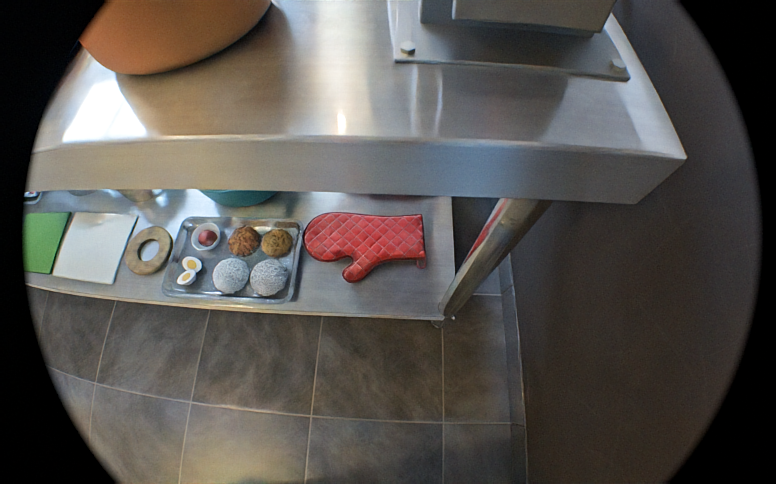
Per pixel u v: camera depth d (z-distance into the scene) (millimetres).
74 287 741
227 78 184
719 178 266
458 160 174
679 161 161
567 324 565
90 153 174
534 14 158
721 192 264
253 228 799
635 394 372
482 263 401
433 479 742
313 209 833
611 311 440
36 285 744
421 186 199
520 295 801
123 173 194
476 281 462
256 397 823
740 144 234
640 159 163
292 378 845
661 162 164
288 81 181
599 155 163
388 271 761
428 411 810
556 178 185
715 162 270
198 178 199
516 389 773
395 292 740
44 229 807
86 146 168
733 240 249
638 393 366
